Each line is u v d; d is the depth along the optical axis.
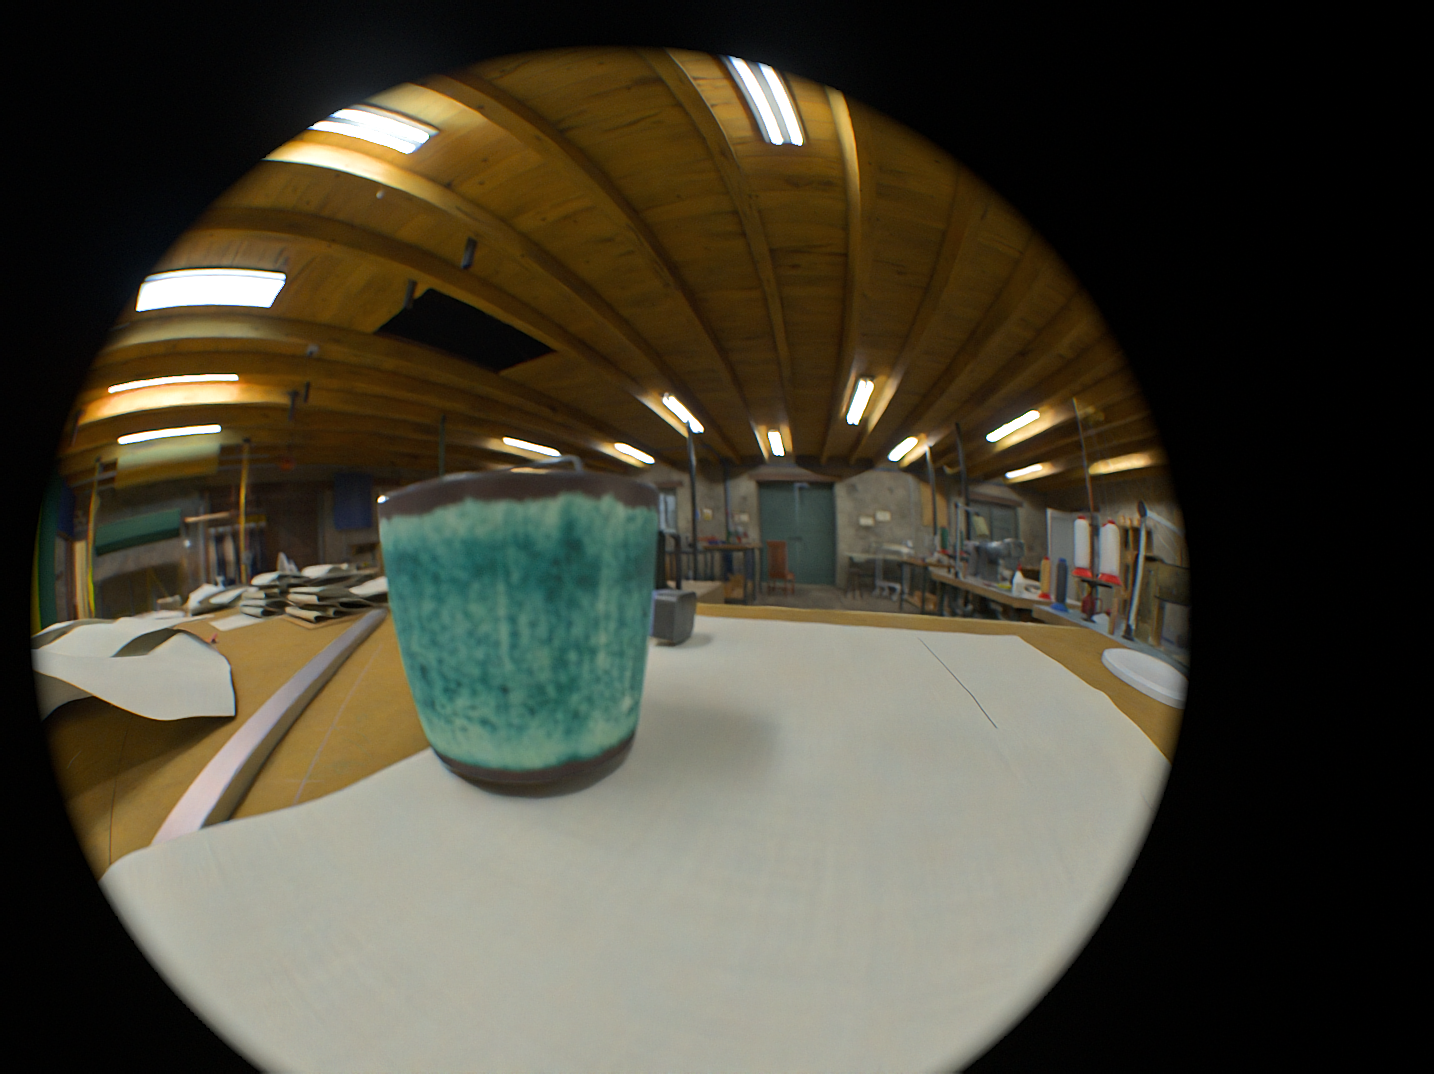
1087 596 0.500
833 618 0.681
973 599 1.534
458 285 1.550
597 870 0.154
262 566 3.863
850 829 0.156
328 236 0.685
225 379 1.498
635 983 0.090
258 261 0.576
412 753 0.260
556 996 0.083
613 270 1.754
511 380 3.569
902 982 0.054
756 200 0.912
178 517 1.976
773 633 0.585
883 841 0.139
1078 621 0.452
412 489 0.167
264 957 0.052
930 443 4.055
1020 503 4.614
